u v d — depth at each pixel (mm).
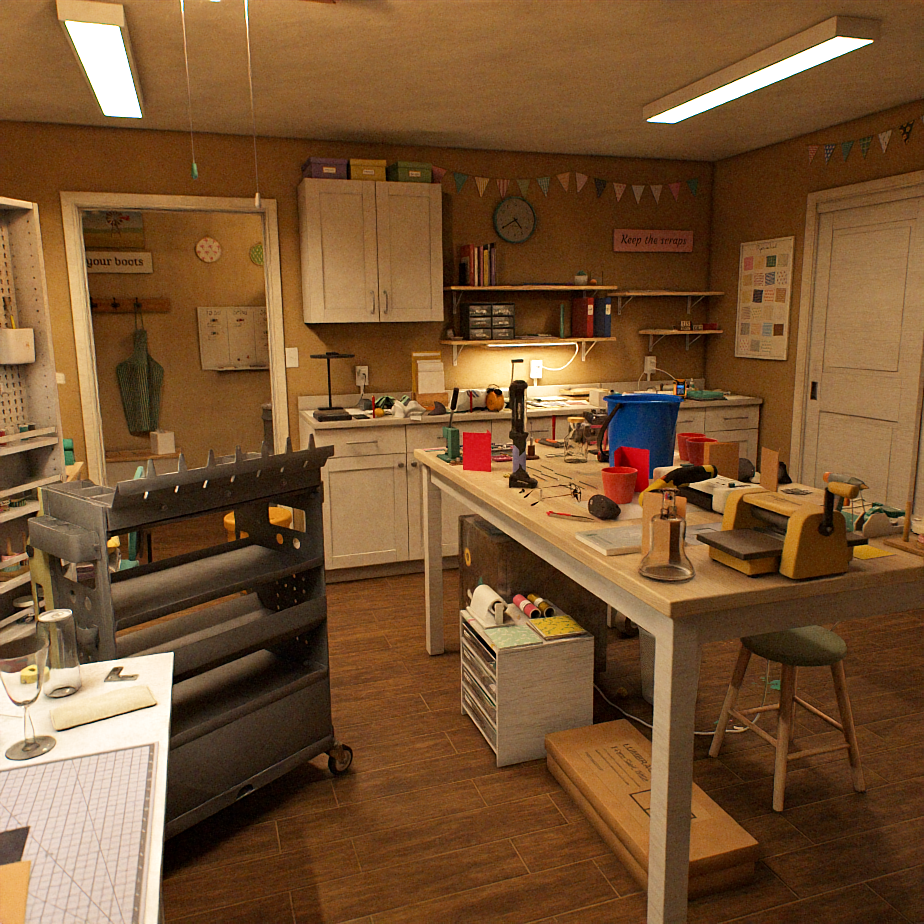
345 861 2135
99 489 2044
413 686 3125
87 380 4268
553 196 4955
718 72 3281
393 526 4336
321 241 4248
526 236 4923
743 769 2539
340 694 3067
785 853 2150
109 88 3198
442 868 2103
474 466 2835
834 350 4423
